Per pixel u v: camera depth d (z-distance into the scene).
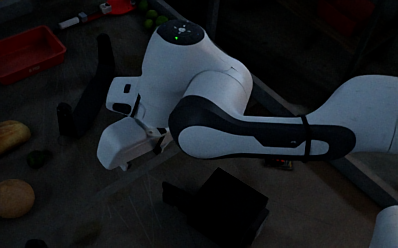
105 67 1.664
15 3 1.799
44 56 1.708
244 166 1.468
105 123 1.532
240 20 3.124
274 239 1.311
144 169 1.426
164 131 0.805
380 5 2.328
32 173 1.382
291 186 1.434
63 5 1.922
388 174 2.383
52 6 1.912
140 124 0.803
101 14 1.885
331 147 0.609
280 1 2.863
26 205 1.241
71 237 1.261
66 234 1.265
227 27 3.062
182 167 1.444
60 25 1.782
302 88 2.745
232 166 1.464
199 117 0.612
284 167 1.474
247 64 2.840
